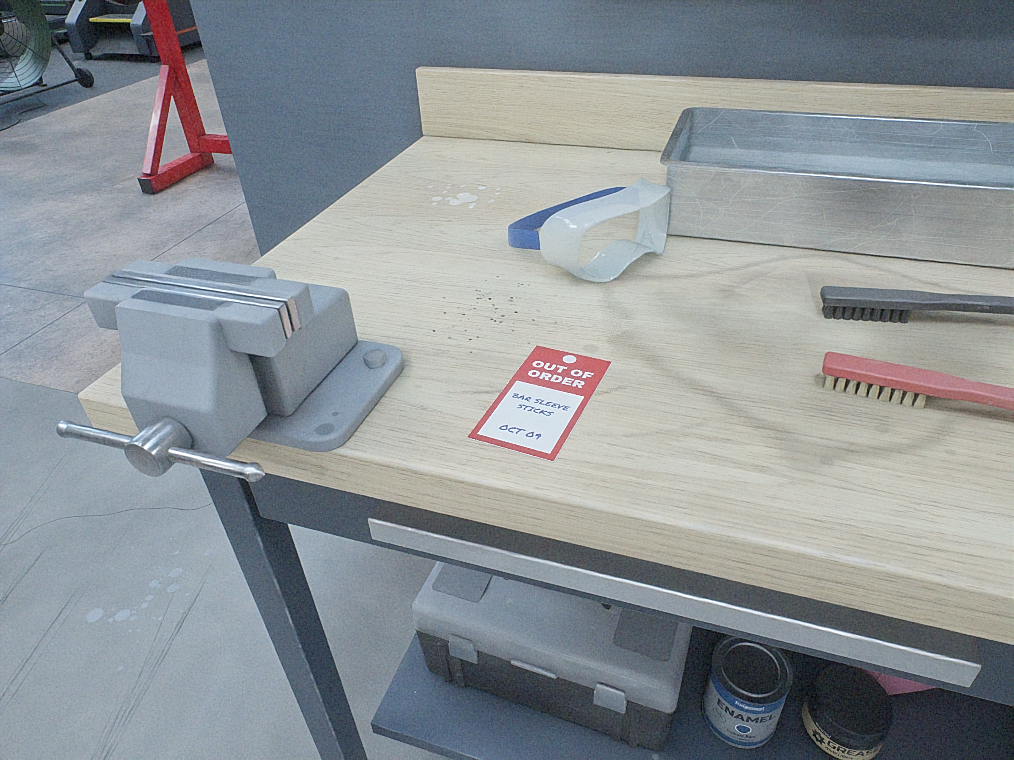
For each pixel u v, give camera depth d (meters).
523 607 1.021
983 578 0.405
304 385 0.535
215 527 1.664
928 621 0.427
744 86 0.925
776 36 0.899
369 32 1.067
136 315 0.445
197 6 1.133
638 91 0.971
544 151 1.032
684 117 0.857
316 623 0.867
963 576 0.406
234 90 1.201
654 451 0.502
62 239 3.051
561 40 0.985
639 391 0.559
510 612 1.015
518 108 1.039
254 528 0.715
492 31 1.008
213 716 1.289
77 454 1.897
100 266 2.822
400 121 1.135
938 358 0.579
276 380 0.508
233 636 1.424
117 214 3.257
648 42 0.951
